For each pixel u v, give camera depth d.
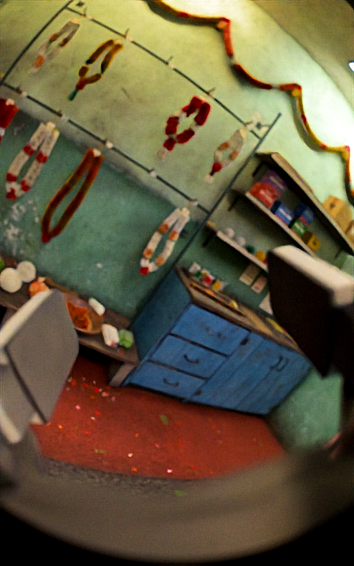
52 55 1.113
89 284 1.894
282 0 1.215
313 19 1.227
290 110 1.804
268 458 1.747
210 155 1.793
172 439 1.502
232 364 1.862
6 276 1.323
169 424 1.629
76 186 1.644
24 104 1.357
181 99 1.609
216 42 1.498
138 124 1.606
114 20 1.285
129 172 1.703
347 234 2.084
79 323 1.550
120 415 1.460
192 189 1.847
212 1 1.353
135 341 1.863
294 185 1.858
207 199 1.898
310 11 1.163
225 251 2.077
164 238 1.919
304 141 1.923
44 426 1.046
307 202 1.997
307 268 0.061
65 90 1.403
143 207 1.806
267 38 1.547
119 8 1.252
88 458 1.029
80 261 1.820
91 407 1.379
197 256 2.031
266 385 2.085
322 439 1.729
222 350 1.781
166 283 1.914
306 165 2.001
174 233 1.664
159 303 1.855
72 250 1.780
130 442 1.296
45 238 1.472
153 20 1.345
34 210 1.619
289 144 1.902
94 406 1.401
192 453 1.460
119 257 1.883
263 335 1.821
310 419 1.948
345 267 2.474
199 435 1.673
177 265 1.991
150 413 1.634
